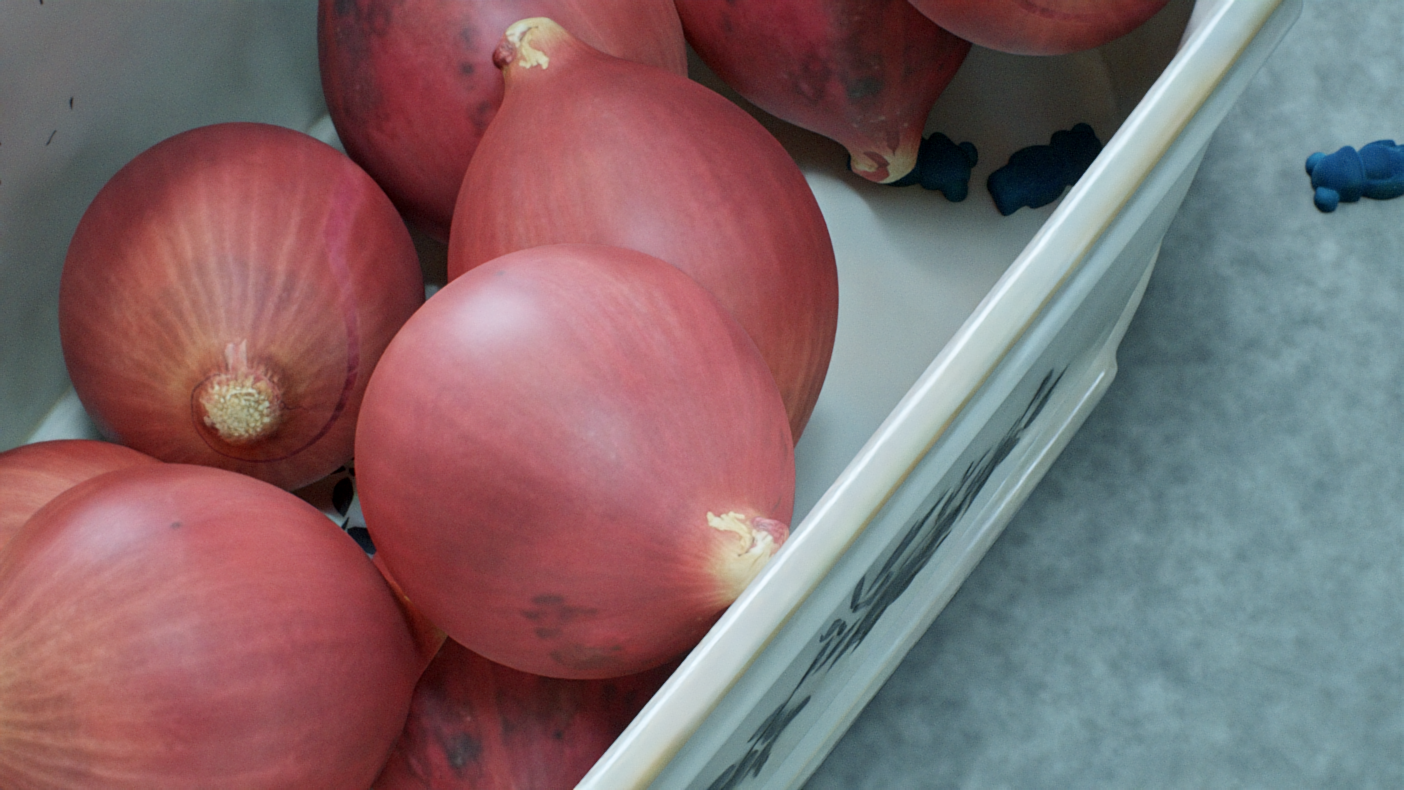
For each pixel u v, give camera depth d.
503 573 0.562
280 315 0.642
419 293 0.672
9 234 0.677
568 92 0.642
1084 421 0.726
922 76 0.704
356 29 0.683
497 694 0.615
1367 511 0.717
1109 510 0.719
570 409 0.558
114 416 0.659
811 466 0.708
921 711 0.701
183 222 0.648
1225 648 0.705
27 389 0.706
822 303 0.642
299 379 0.643
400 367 0.576
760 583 0.528
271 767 0.562
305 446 0.656
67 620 0.558
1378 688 0.701
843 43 0.692
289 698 0.562
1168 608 0.709
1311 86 0.761
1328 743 0.696
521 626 0.568
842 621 0.603
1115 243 0.574
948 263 0.727
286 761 0.564
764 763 0.643
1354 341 0.734
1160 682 0.702
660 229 0.623
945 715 0.700
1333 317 0.737
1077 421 0.719
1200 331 0.736
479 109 0.674
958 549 0.705
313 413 0.649
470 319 0.571
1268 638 0.706
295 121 0.738
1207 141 0.632
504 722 0.614
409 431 0.568
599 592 0.559
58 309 0.672
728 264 0.625
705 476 0.559
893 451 0.536
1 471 0.637
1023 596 0.711
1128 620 0.708
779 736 0.634
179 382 0.642
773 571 0.529
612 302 0.569
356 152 0.695
